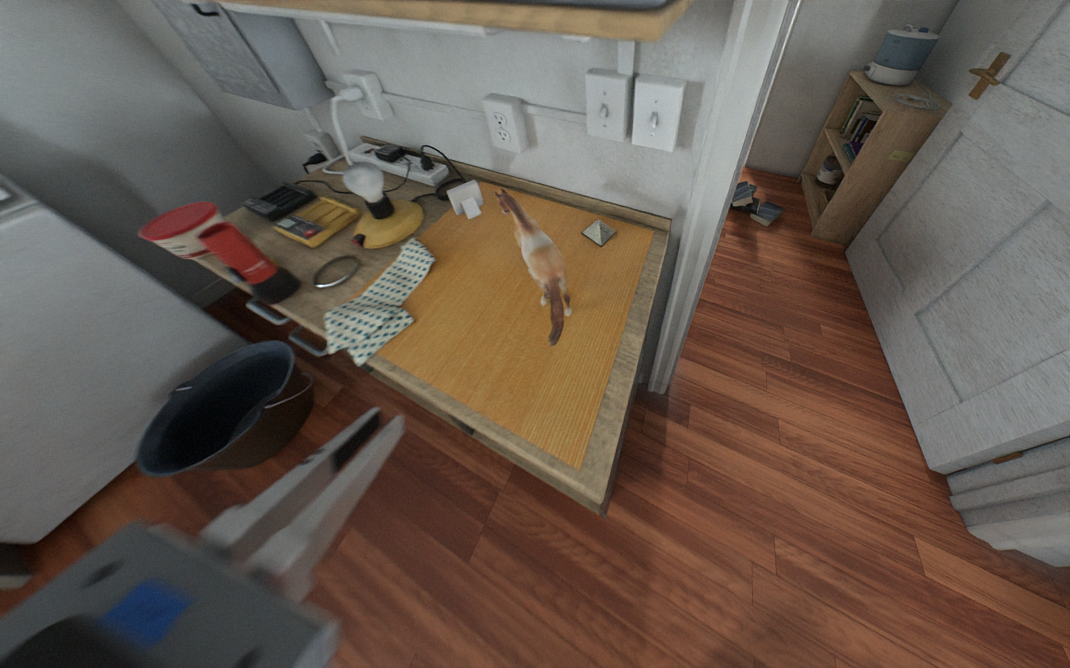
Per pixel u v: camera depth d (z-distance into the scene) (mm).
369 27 642
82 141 1012
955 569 780
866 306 1342
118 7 1023
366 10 320
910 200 1225
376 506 870
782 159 2090
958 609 732
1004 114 905
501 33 529
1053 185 752
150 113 1125
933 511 860
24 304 711
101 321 814
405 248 573
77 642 114
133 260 1155
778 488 898
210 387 961
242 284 528
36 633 114
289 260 568
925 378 994
